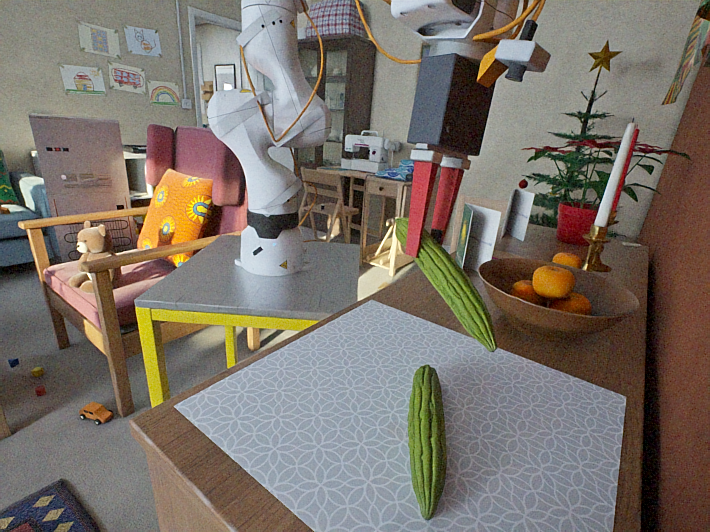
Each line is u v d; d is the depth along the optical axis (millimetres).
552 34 2679
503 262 712
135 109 3439
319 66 3511
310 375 467
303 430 382
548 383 486
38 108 2905
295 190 822
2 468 1190
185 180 1717
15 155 2873
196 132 1802
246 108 726
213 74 5789
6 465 1201
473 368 506
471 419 414
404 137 3576
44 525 1030
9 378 1580
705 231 553
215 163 1513
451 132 381
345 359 504
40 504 1082
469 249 885
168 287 759
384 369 489
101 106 3225
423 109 382
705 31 434
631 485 349
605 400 462
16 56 2731
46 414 1410
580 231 1138
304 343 534
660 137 2467
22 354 1736
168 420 384
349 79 3351
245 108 725
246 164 782
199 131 1794
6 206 2500
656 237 1293
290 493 316
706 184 677
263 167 774
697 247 570
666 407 439
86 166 1799
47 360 1708
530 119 2897
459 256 872
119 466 1226
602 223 719
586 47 2582
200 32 5727
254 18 702
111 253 1435
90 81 3115
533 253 1047
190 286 770
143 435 365
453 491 329
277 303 726
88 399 1498
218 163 1507
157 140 1820
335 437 377
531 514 314
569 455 376
